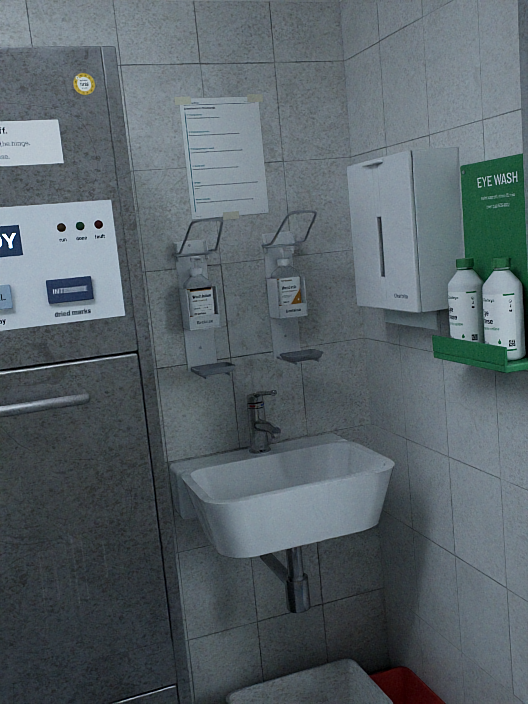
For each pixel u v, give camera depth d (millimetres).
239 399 2095
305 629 2239
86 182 1319
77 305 1335
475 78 1573
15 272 1295
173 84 1945
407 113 1829
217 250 2029
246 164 2028
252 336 2088
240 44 1991
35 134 1283
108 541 1387
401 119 1857
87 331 1346
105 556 1388
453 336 1615
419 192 1637
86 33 1863
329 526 1805
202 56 1962
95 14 1865
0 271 1287
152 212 1961
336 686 2152
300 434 2167
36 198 1294
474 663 1891
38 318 1316
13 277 1295
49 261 1312
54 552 1356
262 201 2053
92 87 1305
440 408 1871
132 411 1376
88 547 1376
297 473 2042
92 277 1338
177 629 1462
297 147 2073
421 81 1756
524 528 1626
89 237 1329
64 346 1336
